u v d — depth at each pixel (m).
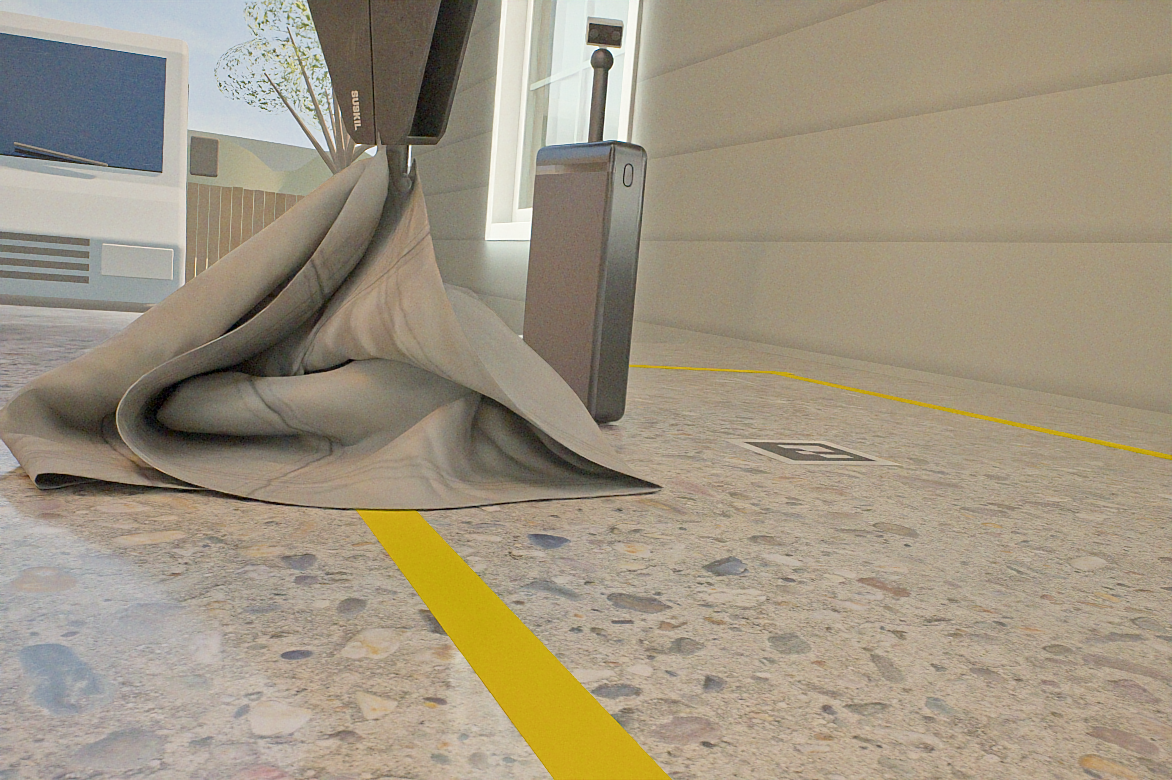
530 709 0.183
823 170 1.377
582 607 0.242
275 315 0.380
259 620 0.216
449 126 3.221
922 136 1.198
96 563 0.244
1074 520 0.396
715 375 0.903
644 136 1.898
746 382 0.861
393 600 0.236
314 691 0.183
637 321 1.900
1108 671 0.230
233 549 0.265
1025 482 0.475
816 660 0.220
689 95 1.739
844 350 1.322
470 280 2.945
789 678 0.209
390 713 0.177
